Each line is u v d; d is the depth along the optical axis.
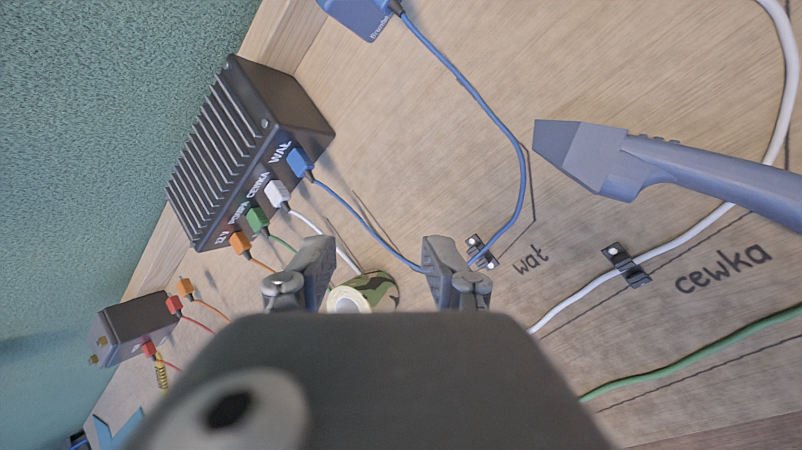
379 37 0.261
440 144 0.247
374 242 0.295
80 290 0.490
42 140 0.274
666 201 0.182
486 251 0.239
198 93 0.327
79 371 0.762
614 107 0.188
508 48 0.212
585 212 0.203
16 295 0.414
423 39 0.215
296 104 0.276
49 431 1.037
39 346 0.555
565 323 0.220
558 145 0.182
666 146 0.152
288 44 0.282
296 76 0.314
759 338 0.170
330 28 0.284
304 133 0.262
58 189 0.322
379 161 0.279
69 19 0.219
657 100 0.177
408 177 0.266
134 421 0.886
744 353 0.174
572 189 0.205
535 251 0.223
